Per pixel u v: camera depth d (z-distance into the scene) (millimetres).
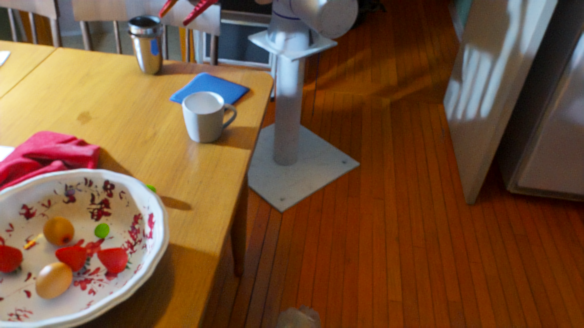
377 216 1958
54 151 931
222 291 1639
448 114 2502
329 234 1868
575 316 1643
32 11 1385
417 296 1669
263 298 1627
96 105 1130
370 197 2043
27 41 2743
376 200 2031
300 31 1726
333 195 2040
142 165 975
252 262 1742
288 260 1758
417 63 3017
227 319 1558
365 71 2897
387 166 2211
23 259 748
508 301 1675
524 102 2008
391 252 1816
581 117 1744
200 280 768
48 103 1125
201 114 986
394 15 3593
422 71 2939
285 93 1922
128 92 1181
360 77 2837
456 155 2258
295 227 1886
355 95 2677
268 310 1592
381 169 2191
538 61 1921
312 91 2684
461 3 3389
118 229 821
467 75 2240
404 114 2556
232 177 962
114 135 1046
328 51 3074
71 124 1067
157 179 945
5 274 740
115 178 821
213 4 1303
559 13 1789
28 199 798
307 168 2147
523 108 2011
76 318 612
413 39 3287
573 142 1812
